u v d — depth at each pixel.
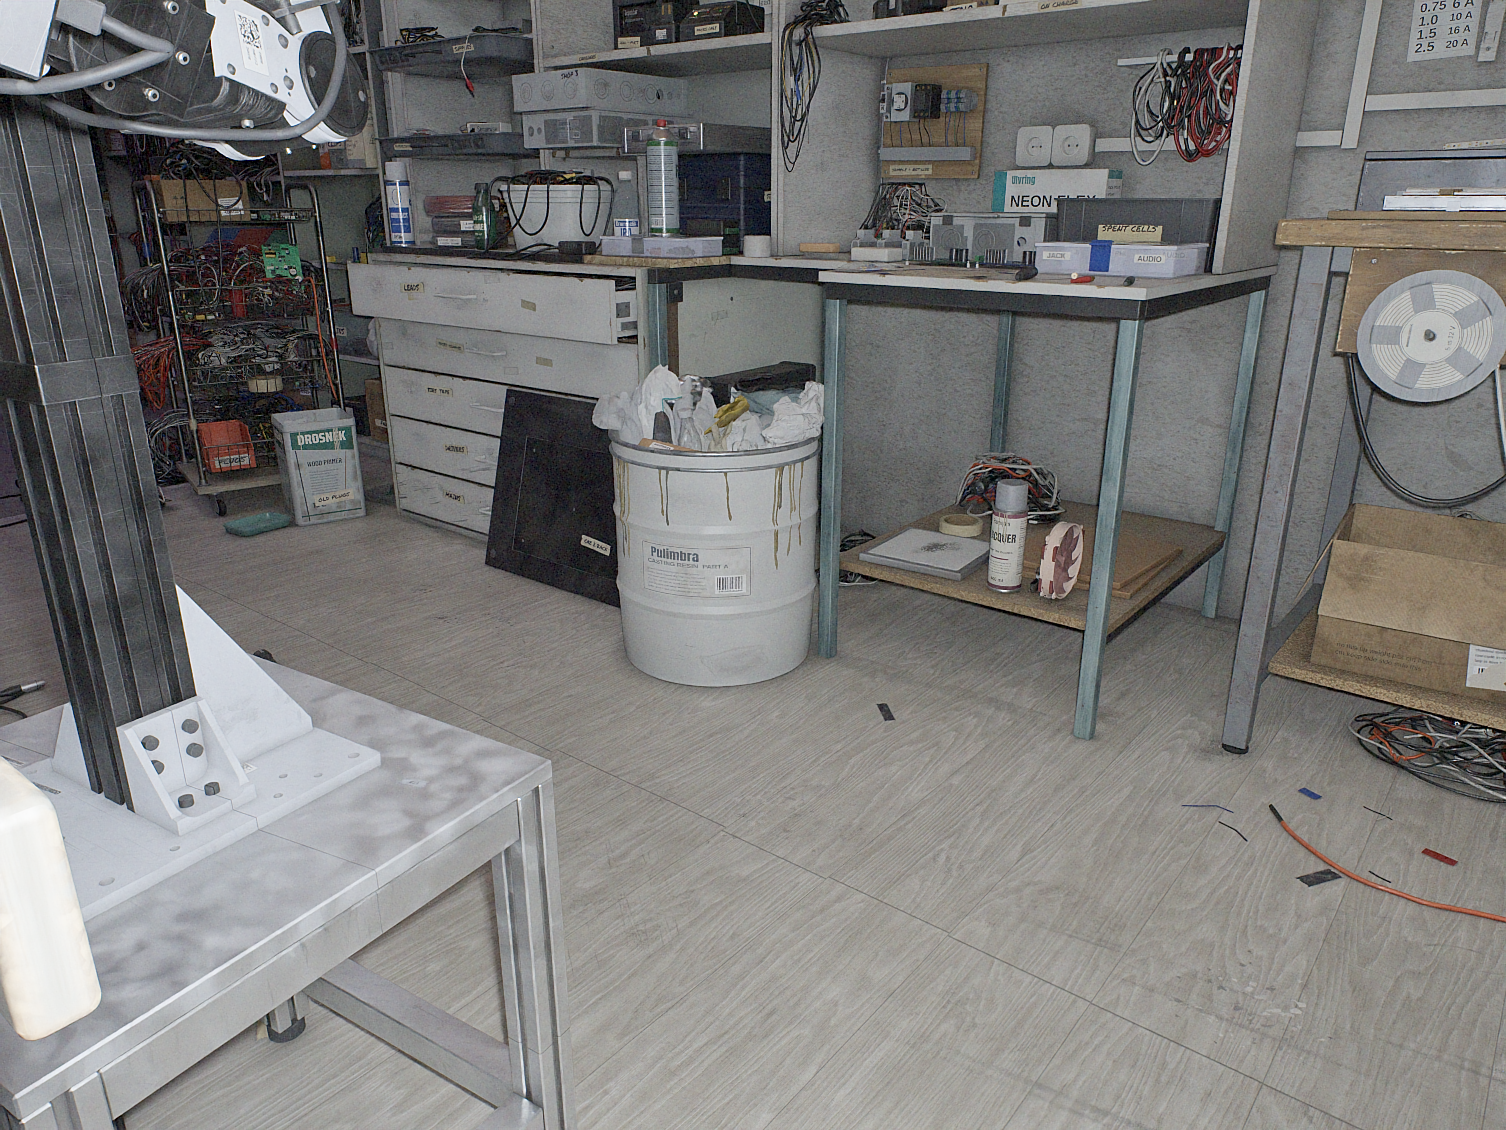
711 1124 1.090
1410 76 1.952
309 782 0.808
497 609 2.456
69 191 0.668
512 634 2.315
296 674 1.015
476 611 2.444
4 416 0.701
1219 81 2.048
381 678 2.102
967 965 1.317
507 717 1.945
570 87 2.558
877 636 2.307
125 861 0.712
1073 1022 1.226
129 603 0.737
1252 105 1.812
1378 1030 1.215
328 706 0.951
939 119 2.527
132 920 0.669
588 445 2.511
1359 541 1.930
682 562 1.977
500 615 2.421
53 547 0.717
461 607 2.468
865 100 2.578
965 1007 1.248
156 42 0.416
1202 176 2.216
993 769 1.770
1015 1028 1.217
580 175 2.612
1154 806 1.662
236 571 2.704
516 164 3.502
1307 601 2.110
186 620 0.775
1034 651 2.232
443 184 3.319
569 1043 0.954
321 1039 1.200
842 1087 1.136
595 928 1.383
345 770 0.825
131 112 0.498
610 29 2.921
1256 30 1.746
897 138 2.608
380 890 0.729
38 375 0.661
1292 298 2.169
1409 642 1.689
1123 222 1.976
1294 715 1.956
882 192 2.469
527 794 0.843
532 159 3.448
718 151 2.458
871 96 2.594
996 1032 1.211
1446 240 1.412
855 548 2.226
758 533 1.967
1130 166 2.300
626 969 1.309
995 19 2.023
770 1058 1.174
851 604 2.489
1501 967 1.315
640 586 2.049
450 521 3.022
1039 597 1.953
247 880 0.708
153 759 0.763
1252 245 1.988
